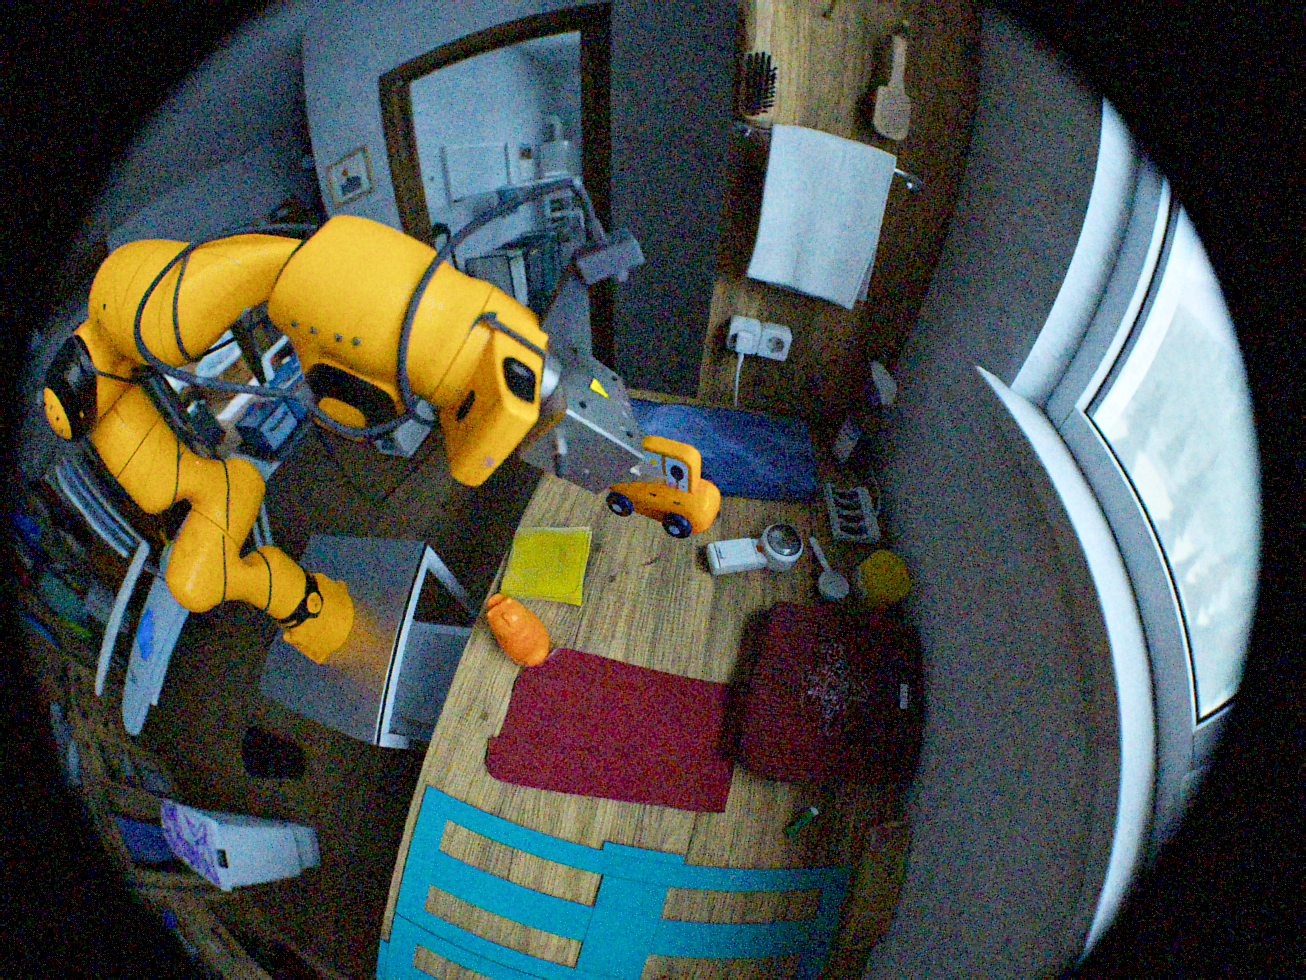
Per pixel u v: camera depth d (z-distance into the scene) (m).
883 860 0.265
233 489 0.302
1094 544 0.143
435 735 0.392
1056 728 0.139
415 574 0.645
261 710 0.972
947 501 0.434
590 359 0.283
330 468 1.913
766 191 0.386
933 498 0.474
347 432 0.183
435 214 1.707
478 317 0.165
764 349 0.658
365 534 1.611
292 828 0.601
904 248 0.421
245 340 1.954
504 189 1.747
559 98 2.104
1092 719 0.097
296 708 0.443
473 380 0.181
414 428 1.898
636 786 0.365
